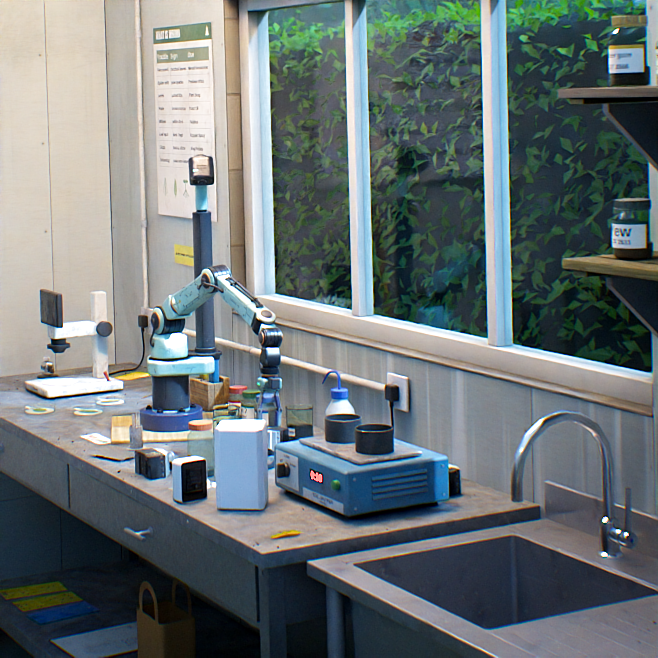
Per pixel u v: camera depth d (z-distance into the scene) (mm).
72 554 5504
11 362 5391
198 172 4268
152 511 3671
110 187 5546
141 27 5245
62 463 4181
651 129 2965
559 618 2788
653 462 3139
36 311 5426
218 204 4795
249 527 3338
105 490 3922
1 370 5375
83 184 5492
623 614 2801
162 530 3625
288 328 4439
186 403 4296
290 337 4431
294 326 4406
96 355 4934
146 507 3701
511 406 3541
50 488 4269
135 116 5320
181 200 5009
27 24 5390
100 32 5508
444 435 3779
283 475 3560
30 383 4910
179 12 4981
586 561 3116
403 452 3457
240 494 3467
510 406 3544
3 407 4697
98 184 5517
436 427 3808
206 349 4332
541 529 3337
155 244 5219
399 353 3934
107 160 5530
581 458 3334
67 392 4806
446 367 3759
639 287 2961
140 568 5290
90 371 5260
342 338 4177
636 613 2801
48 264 5442
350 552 3243
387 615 2899
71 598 4992
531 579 3264
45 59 5421
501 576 3299
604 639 2679
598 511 3264
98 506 3967
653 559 3113
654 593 2943
